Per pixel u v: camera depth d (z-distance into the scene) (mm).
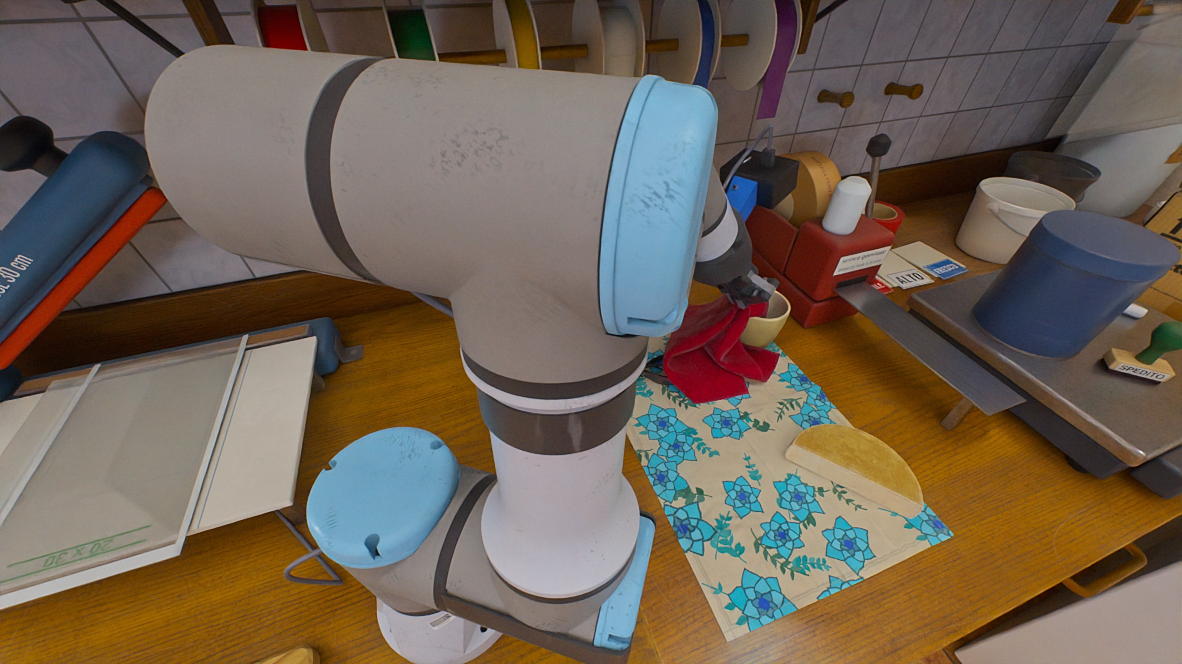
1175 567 678
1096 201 956
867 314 601
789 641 389
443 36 518
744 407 576
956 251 860
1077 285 480
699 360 610
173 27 438
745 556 440
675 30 480
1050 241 489
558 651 251
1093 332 509
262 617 399
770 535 455
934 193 1015
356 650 382
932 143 919
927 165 945
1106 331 579
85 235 427
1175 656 703
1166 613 701
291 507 438
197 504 414
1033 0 773
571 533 207
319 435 541
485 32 529
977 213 813
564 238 108
